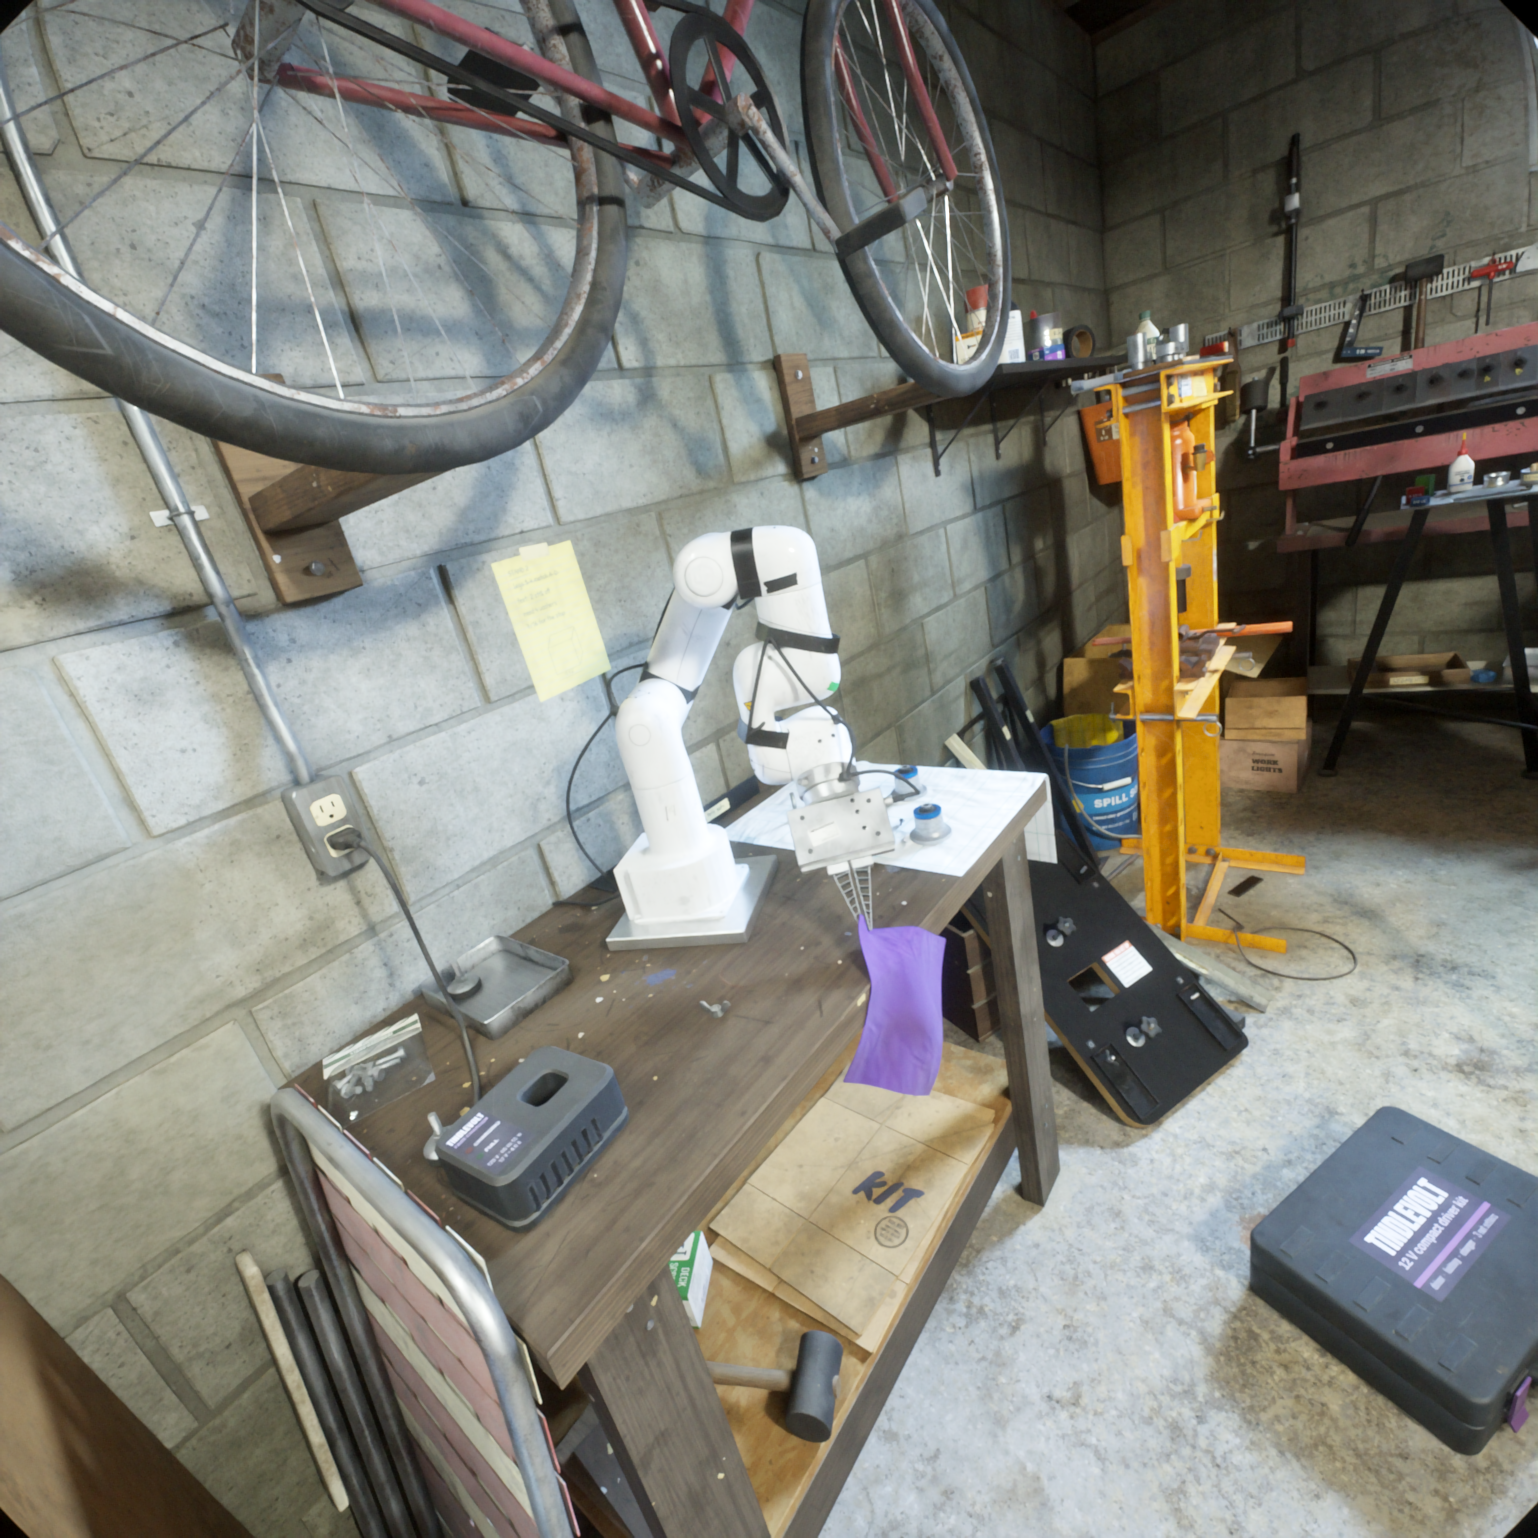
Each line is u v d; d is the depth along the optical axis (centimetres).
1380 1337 97.7
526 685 107.8
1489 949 167.8
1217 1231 125.1
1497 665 248.5
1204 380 173.3
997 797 112.5
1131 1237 127.4
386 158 89.2
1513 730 253.2
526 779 108.6
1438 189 229.1
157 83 72.7
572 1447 93.8
